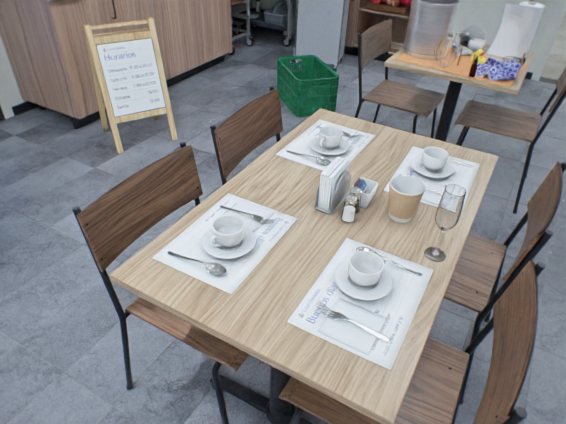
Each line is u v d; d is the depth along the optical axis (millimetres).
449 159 1664
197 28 3971
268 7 5495
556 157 3255
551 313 2082
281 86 3849
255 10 5419
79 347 1839
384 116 3687
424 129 3528
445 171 1560
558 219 2661
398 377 938
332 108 3651
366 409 882
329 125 1839
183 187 1548
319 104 3597
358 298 1079
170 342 1875
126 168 2915
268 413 1572
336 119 1894
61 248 2297
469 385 1772
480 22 4458
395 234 1308
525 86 4341
